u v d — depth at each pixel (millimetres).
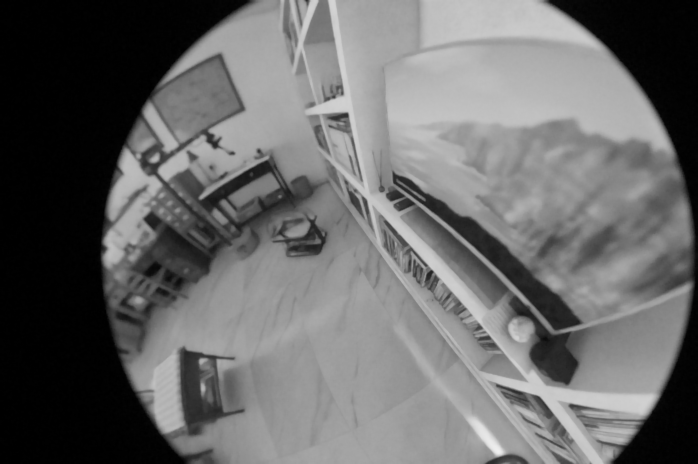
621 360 116
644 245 81
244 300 1037
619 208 103
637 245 91
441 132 319
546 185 193
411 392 702
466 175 338
